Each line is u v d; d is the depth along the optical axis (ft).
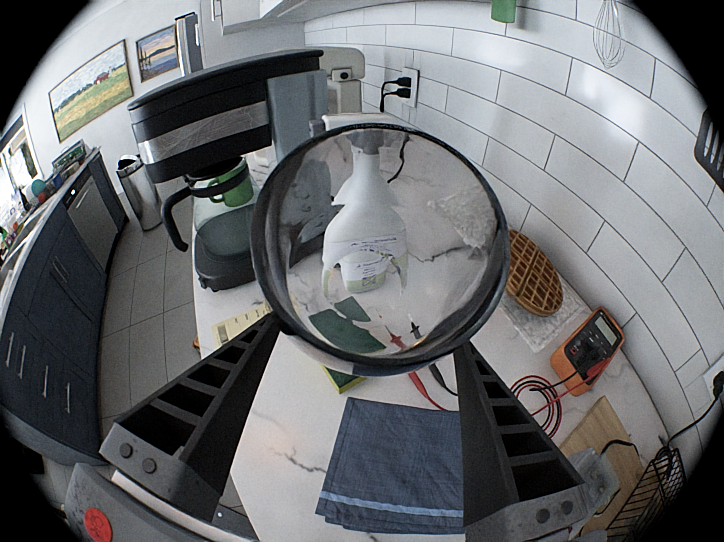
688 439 0.429
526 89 1.214
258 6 2.035
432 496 0.795
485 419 0.241
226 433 0.227
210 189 1.133
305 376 1.154
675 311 0.716
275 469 0.877
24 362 1.446
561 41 0.791
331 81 2.231
